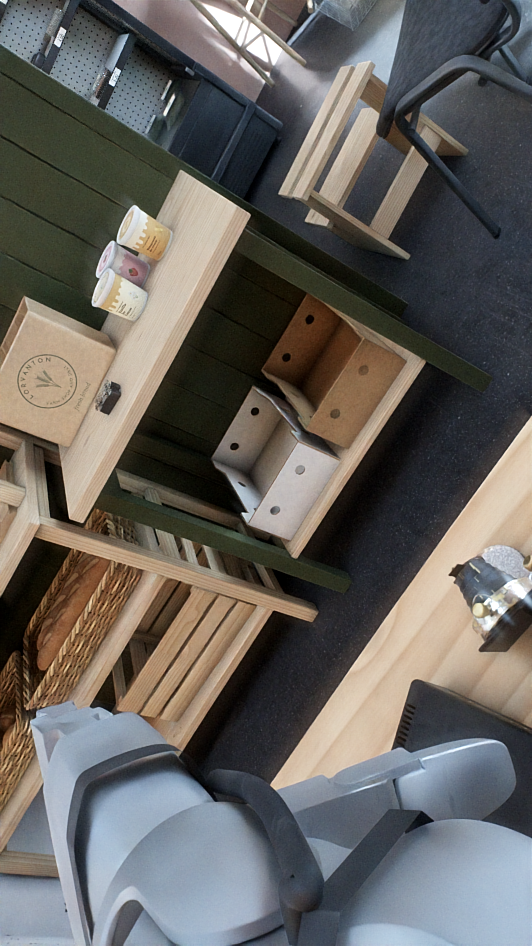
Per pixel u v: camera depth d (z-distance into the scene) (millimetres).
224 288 2094
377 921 129
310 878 135
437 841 150
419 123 2265
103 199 1898
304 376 2219
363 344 1772
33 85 1747
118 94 3976
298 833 152
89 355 1800
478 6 1624
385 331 1716
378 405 1866
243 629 2117
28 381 1777
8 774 2142
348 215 2262
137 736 243
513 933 126
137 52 3917
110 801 215
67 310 1994
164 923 157
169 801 213
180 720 2231
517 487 621
